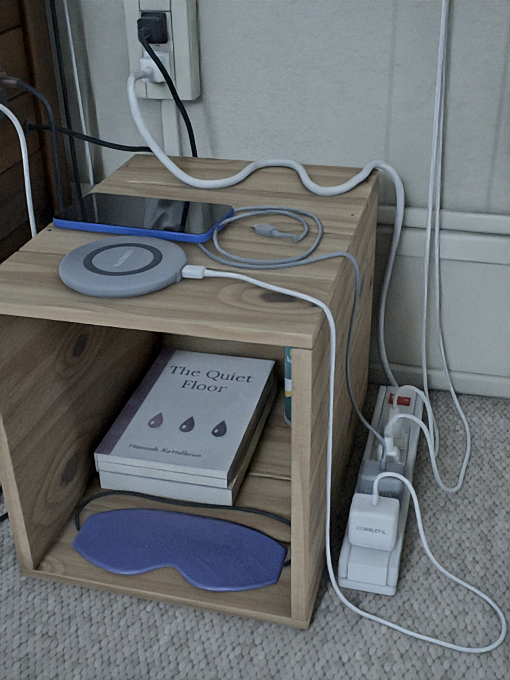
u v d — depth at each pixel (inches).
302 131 36.34
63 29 36.76
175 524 31.81
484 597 29.00
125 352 36.22
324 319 24.04
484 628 27.98
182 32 34.37
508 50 32.66
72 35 36.80
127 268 25.16
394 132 35.36
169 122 37.21
